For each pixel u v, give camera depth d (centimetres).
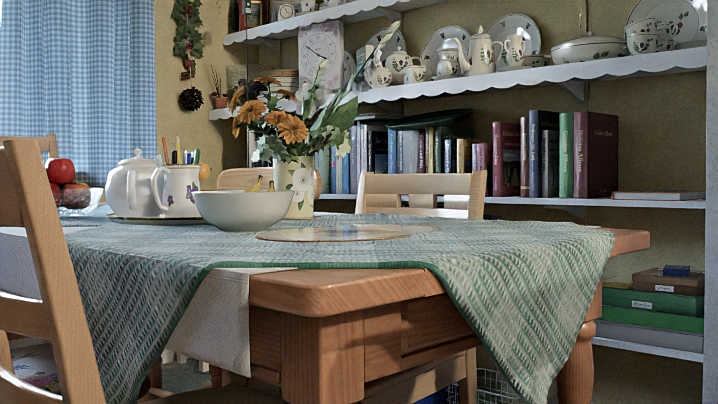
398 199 178.9
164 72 314.8
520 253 90.0
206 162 332.0
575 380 120.5
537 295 92.7
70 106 271.1
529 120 214.9
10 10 256.6
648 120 213.9
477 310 82.3
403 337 84.3
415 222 142.3
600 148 209.0
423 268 76.4
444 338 89.6
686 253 207.1
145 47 294.9
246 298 71.7
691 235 205.9
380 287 71.1
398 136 258.8
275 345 79.8
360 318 78.4
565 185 208.4
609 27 221.7
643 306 191.0
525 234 110.4
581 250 101.5
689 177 205.8
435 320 88.1
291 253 87.5
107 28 280.5
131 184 140.1
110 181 145.9
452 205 166.2
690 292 184.0
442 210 169.0
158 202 137.9
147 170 146.4
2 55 257.9
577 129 204.5
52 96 268.1
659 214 212.5
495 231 117.5
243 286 72.1
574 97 231.3
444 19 268.7
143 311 86.8
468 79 224.3
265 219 121.2
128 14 286.9
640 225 216.9
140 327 87.5
